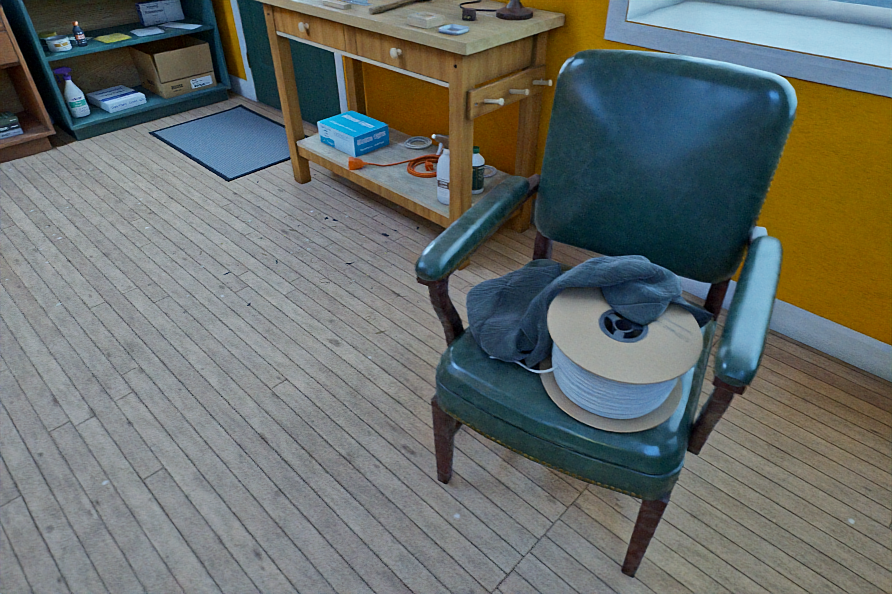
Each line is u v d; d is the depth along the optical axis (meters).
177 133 3.363
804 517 1.425
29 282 2.224
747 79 1.146
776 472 1.527
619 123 1.275
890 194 1.571
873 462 1.550
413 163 2.500
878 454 1.570
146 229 2.527
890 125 1.503
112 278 2.241
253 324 2.018
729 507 1.448
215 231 2.510
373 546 1.374
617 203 1.341
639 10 1.893
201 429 1.655
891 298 1.682
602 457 1.085
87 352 1.912
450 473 1.500
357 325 2.009
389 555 1.357
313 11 2.130
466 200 2.094
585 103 1.302
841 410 1.692
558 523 1.417
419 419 1.678
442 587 1.297
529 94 2.060
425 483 1.509
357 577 1.316
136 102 3.448
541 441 1.141
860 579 1.304
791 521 1.417
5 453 1.594
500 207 1.309
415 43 1.888
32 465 1.563
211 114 3.598
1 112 3.097
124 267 2.299
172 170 2.988
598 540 1.382
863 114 1.533
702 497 1.471
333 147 2.661
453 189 2.072
